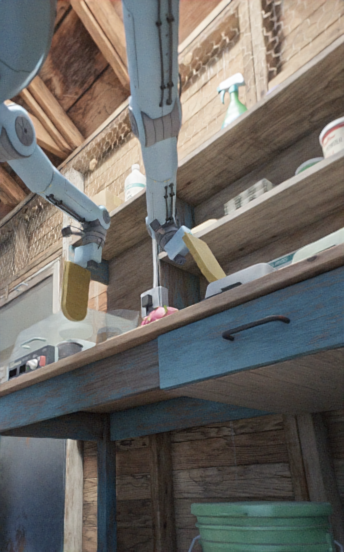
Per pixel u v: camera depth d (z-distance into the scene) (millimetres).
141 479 1903
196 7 2075
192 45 2033
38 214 3053
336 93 1360
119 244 2051
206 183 1682
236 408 1436
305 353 730
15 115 1019
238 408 1431
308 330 727
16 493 1682
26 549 1663
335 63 1273
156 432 1676
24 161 1079
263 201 1301
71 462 2163
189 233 1251
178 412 1611
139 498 1892
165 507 1714
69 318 1317
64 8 2290
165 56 843
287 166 1531
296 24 1759
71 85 2514
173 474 1781
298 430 1351
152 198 1173
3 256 3350
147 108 934
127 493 1950
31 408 1347
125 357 1073
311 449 1310
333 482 1317
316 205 1334
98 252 1335
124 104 2344
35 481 1744
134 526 1885
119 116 2363
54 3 538
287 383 913
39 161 1099
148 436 1921
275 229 1439
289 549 857
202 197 1757
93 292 2421
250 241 1498
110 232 1957
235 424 1615
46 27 550
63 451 1858
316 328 718
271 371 820
